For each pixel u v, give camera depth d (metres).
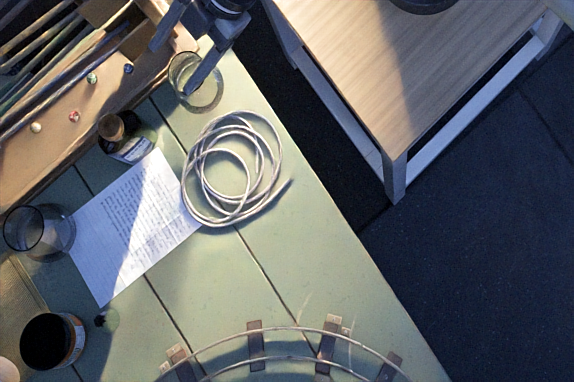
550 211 2.008
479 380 1.945
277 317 1.357
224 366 1.345
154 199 1.386
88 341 1.351
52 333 1.272
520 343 1.959
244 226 1.380
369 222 2.009
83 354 1.348
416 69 1.453
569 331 1.964
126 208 1.383
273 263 1.371
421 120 1.438
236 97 1.414
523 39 2.075
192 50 1.413
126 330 1.353
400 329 1.355
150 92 1.405
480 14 1.469
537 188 2.017
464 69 1.453
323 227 1.380
